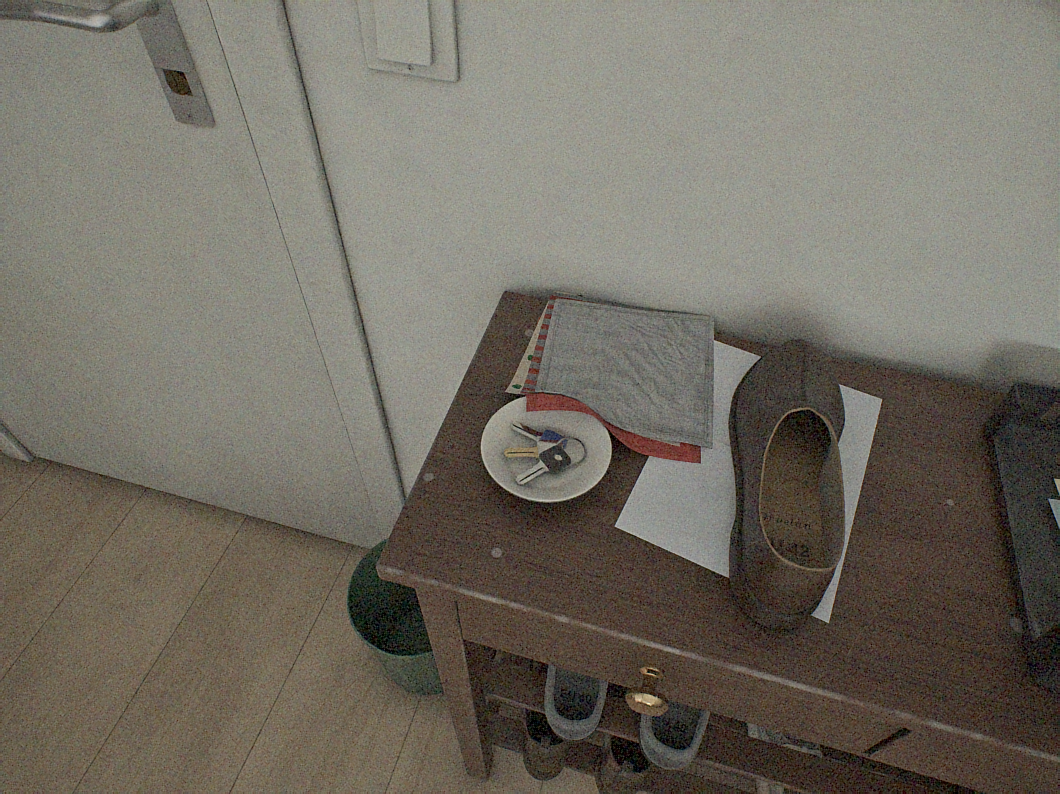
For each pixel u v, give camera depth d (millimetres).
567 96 556
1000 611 498
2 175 828
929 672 469
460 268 733
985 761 497
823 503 517
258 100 625
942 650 479
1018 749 441
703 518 543
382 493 1149
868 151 523
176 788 1115
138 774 1127
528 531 534
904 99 489
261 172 709
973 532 540
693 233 620
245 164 707
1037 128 479
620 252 659
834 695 459
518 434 584
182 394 1116
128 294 944
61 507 1445
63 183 808
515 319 687
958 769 523
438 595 558
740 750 836
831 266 606
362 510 1257
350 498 1233
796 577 437
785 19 472
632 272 673
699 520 542
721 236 614
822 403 556
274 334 919
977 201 528
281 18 564
